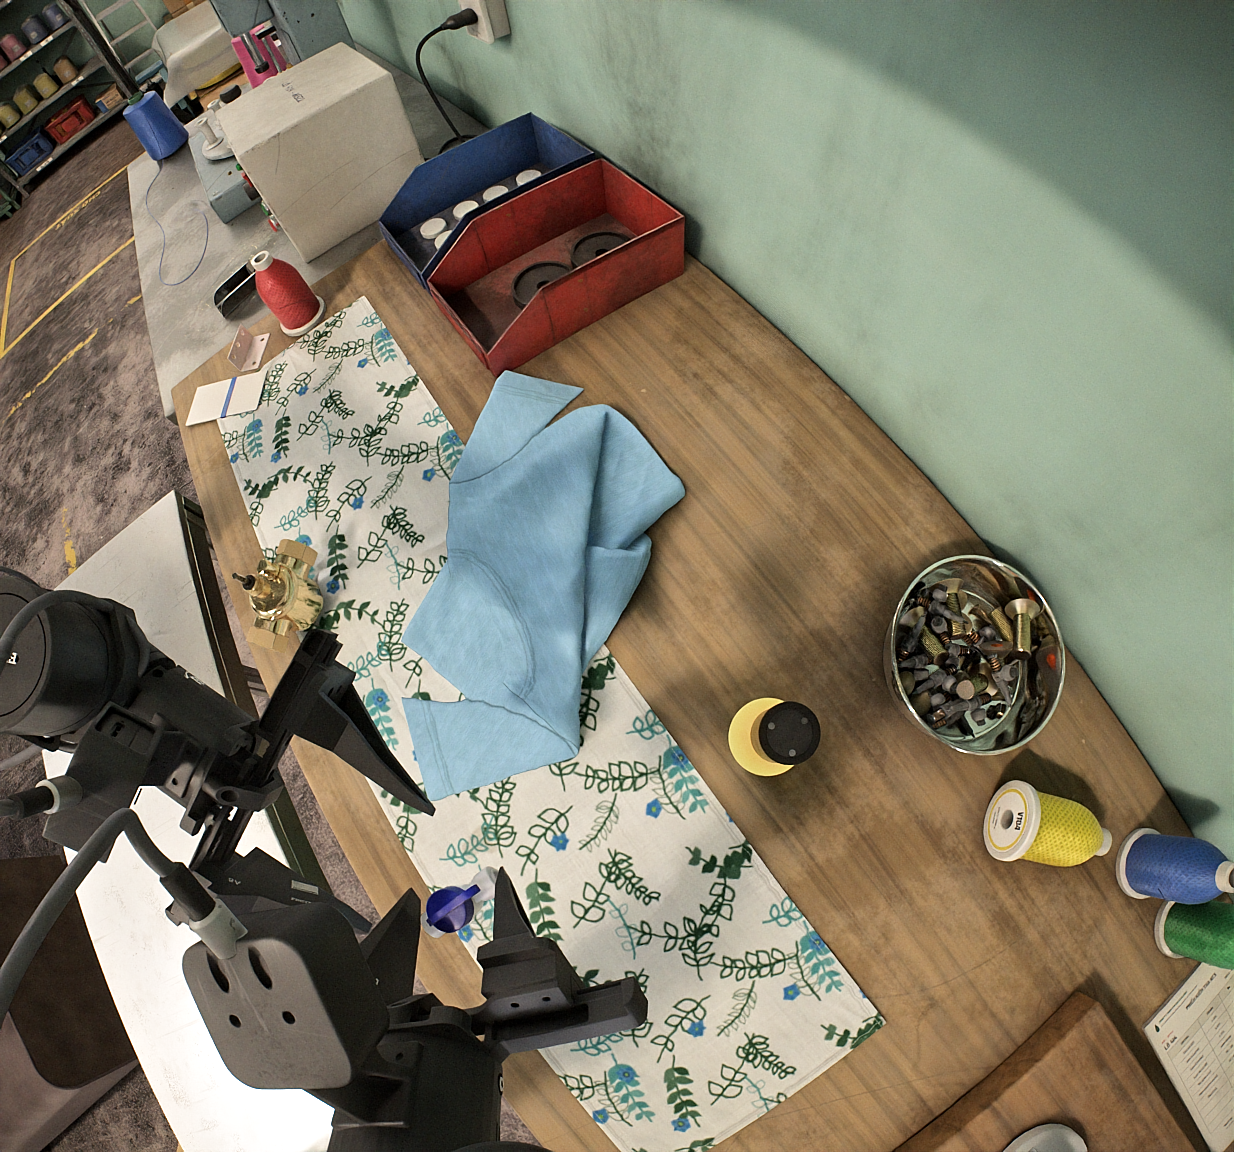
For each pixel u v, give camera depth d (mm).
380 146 665
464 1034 156
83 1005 839
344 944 129
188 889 109
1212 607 285
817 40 294
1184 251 195
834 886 406
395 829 445
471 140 612
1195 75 138
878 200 358
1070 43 175
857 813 422
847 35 274
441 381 586
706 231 570
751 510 510
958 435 443
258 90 627
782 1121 344
